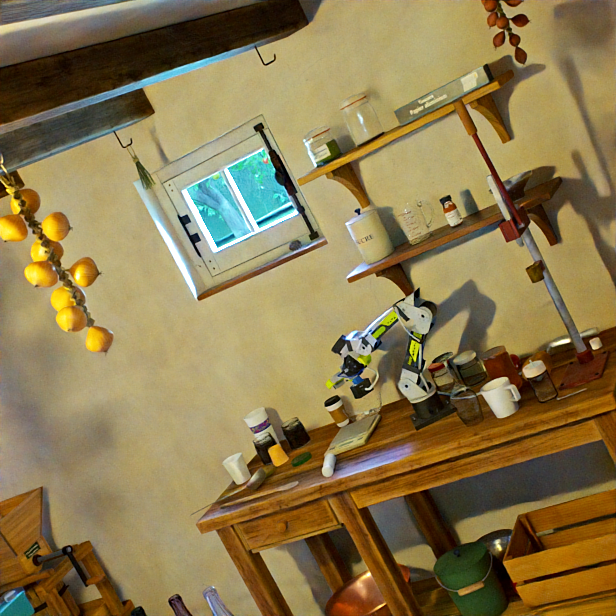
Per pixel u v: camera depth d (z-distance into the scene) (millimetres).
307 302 3894
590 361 3261
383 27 3430
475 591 3544
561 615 3407
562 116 3328
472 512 3961
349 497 3472
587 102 3287
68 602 4576
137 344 4248
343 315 3859
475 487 3918
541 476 3803
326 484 3437
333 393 3995
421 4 3362
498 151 3438
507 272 3573
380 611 3730
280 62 3599
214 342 4109
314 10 3493
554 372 3361
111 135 3942
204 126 3789
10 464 4739
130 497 4555
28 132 3229
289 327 3961
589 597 3404
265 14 3255
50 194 4137
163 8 2475
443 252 3630
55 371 4453
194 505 4442
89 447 4537
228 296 4010
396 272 3644
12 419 4638
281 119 3671
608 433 3062
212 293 4031
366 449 3542
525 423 3100
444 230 3488
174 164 3993
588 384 3126
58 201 4135
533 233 3493
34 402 4557
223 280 4099
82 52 2411
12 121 2144
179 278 4061
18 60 2203
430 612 3820
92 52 2443
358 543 3524
